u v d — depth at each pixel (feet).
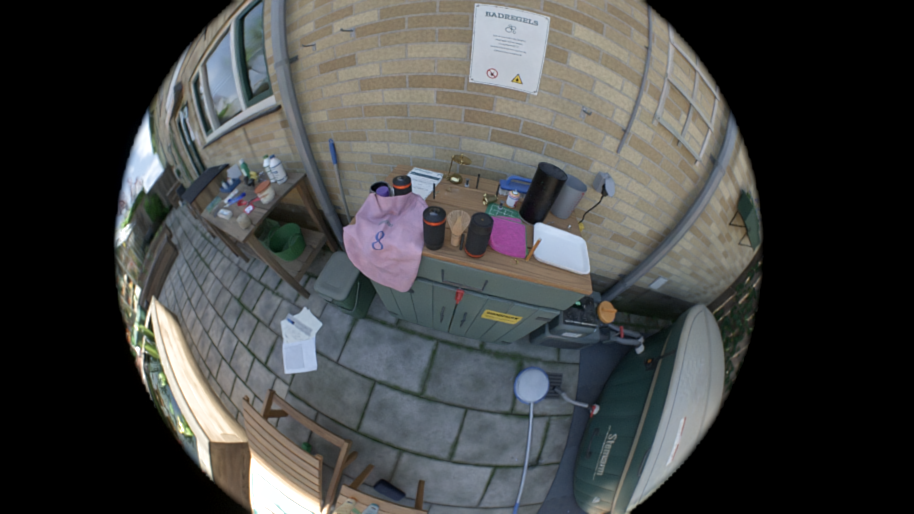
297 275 3.963
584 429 2.456
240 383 2.639
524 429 2.778
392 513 0.928
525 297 1.987
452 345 4.006
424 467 2.305
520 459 2.313
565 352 3.786
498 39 1.190
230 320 3.649
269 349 3.469
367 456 2.354
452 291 2.320
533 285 1.771
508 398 3.261
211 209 2.820
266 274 4.780
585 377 3.298
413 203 2.060
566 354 3.752
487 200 2.191
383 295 3.178
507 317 2.528
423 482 2.002
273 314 4.059
